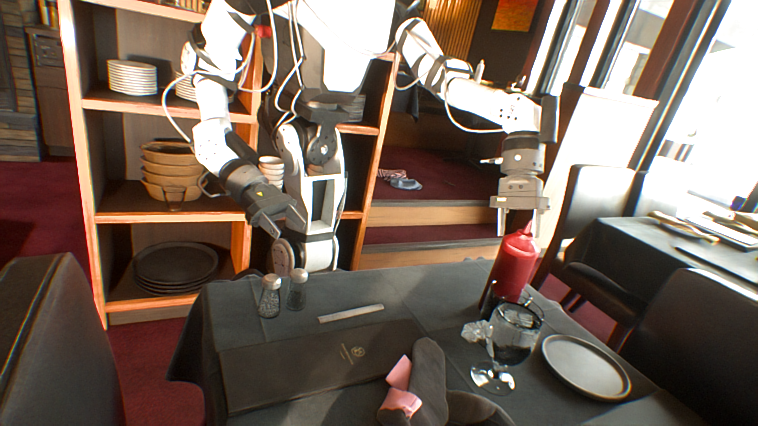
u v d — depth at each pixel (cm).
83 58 125.6
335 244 125.9
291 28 86.8
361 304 83.6
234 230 193.3
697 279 88.2
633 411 68.6
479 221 300.4
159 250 185.2
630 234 162.8
